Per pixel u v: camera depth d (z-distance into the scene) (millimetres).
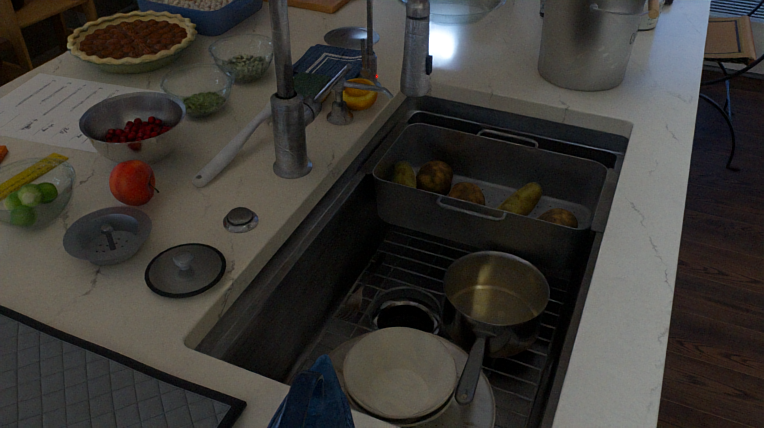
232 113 1208
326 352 1116
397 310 1214
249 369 946
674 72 1342
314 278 1084
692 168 2704
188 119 1190
